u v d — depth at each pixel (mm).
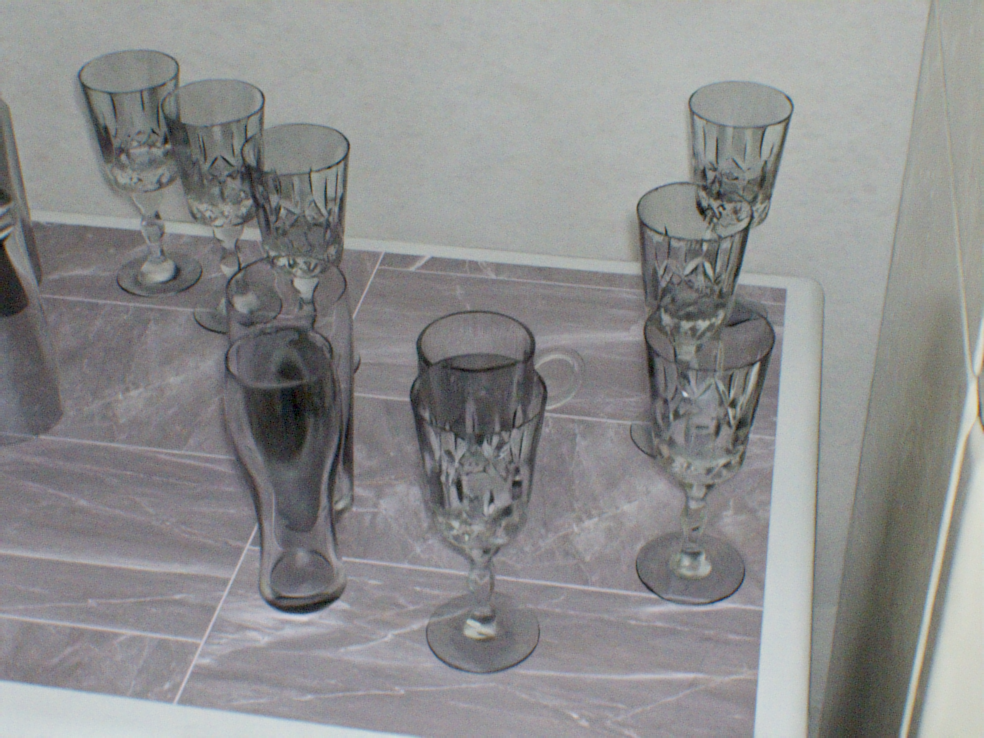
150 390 1209
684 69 1394
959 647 837
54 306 1303
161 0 1448
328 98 1474
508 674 970
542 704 951
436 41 1422
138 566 1051
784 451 1144
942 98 1098
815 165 1424
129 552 1062
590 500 1101
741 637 994
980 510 786
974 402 827
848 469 1605
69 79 1512
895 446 1184
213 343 1258
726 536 1070
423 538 1071
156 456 1144
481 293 1314
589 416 1178
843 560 1672
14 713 950
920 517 980
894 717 1013
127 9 1459
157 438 1161
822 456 1602
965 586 815
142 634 1000
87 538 1074
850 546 1535
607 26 1385
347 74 1456
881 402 1346
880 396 1362
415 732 934
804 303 1299
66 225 1408
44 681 969
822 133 1405
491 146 1471
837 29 1349
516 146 1467
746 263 1493
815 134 1407
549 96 1432
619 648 987
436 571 1045
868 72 1366
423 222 1531
